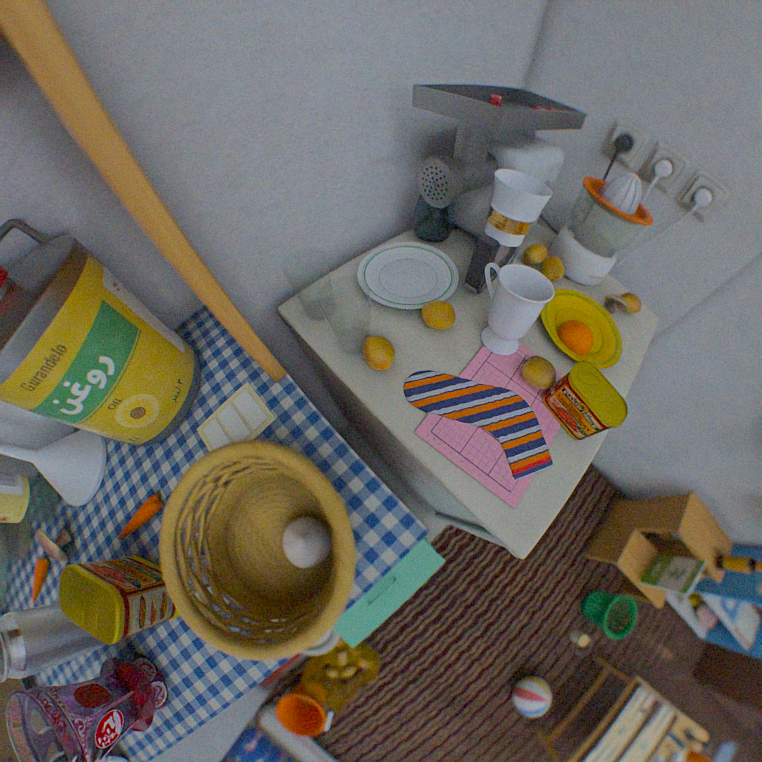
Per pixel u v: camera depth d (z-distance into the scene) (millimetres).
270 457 189
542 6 202
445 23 193
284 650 137
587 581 1007
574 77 293
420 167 317
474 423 364
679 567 691
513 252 464
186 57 100
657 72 196
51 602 154
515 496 333
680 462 761
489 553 1051
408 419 366
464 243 514
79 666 133
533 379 366
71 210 121
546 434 367
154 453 246
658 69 191
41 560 161
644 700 555
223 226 269
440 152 416
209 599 162
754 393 429
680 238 381
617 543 920
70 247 105
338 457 264
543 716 762
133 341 176
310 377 709
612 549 920
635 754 459
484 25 214
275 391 285
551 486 343
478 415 368
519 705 704
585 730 715
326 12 130
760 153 168
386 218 477
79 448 208
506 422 367
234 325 190
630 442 928
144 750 112
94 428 172
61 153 84
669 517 760
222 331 311
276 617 175
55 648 94
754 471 510
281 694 760
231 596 178
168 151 157
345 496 250
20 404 101
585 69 268
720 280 361
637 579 801
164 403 227
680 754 409
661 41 152
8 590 137
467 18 195
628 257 505
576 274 469
